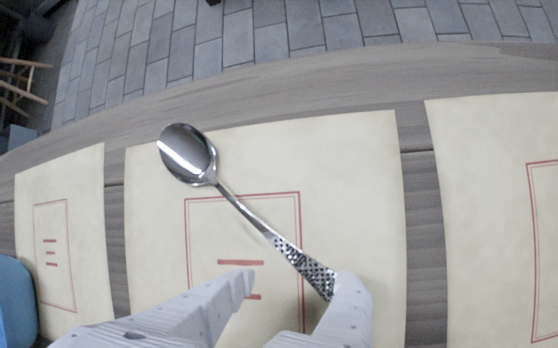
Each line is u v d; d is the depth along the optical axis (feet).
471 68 0.364
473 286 0.344
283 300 0.424
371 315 0.223
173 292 0.481
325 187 0.419
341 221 0.408
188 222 0.480
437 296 0.361
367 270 0.392
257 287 0.437
